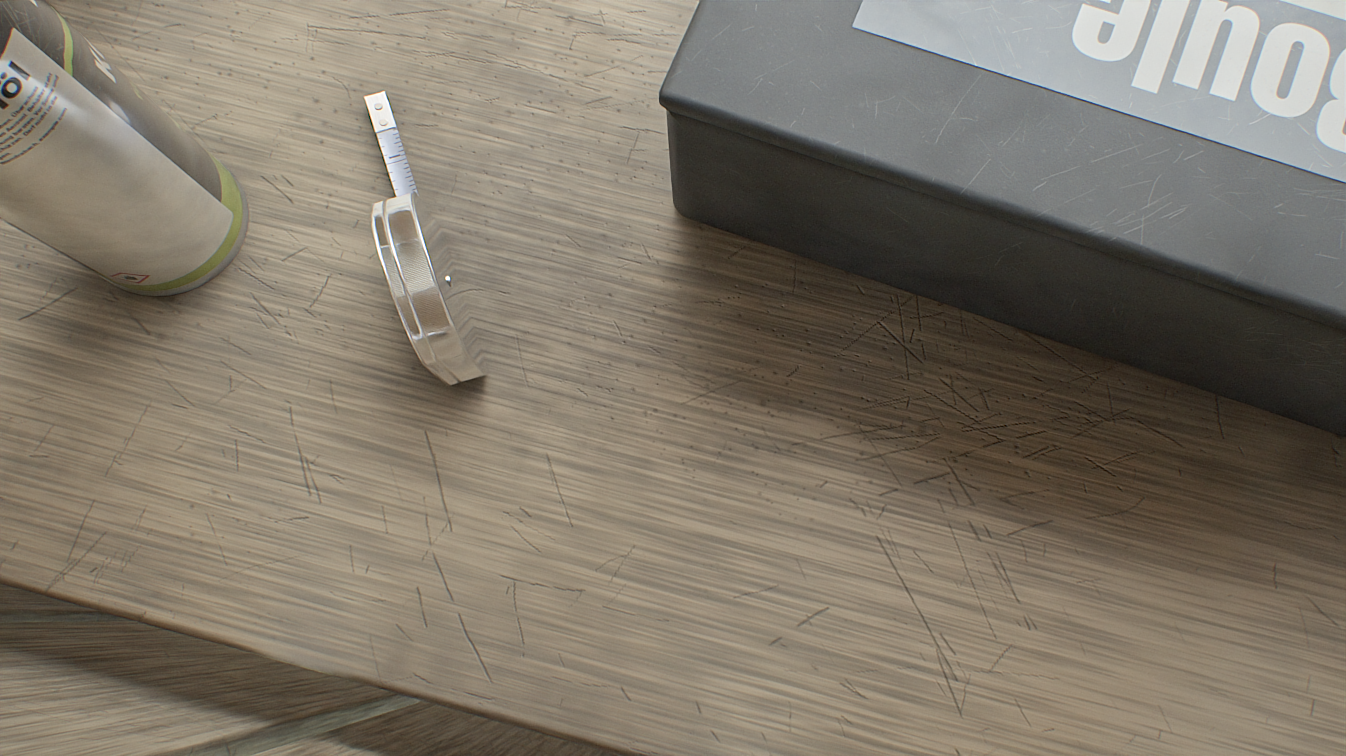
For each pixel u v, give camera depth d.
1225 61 0.301
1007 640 0.360
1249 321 0.307
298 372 0.379
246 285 0.386
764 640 0.361
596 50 0.402
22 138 0.276
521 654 0.360
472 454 0.373
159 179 0.331
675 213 0.390
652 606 0.363
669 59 0.401
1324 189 0.294
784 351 0.379
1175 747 0.353
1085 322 0.350
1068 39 0.303
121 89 0.308
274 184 0.393
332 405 0.377
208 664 0.467
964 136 0.298
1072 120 0.298
